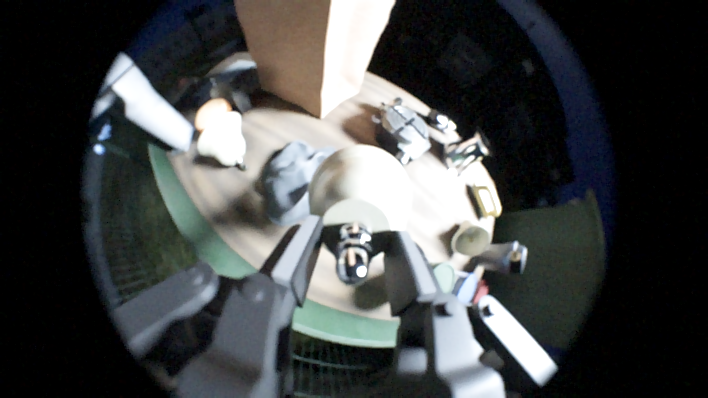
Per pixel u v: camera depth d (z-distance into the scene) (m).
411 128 0.212
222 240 0.161
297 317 0.119
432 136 0.313
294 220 0.202
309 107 0.235
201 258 0.091
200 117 0.129
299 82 0.180
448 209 0.277
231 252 0.156
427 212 0.260
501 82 0.718
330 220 0.062
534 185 1.161
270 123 0.228
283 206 0.182
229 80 0.218
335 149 0.244
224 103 0.159
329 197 0.066
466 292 0.162
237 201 0.189
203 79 0.194
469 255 0.222
